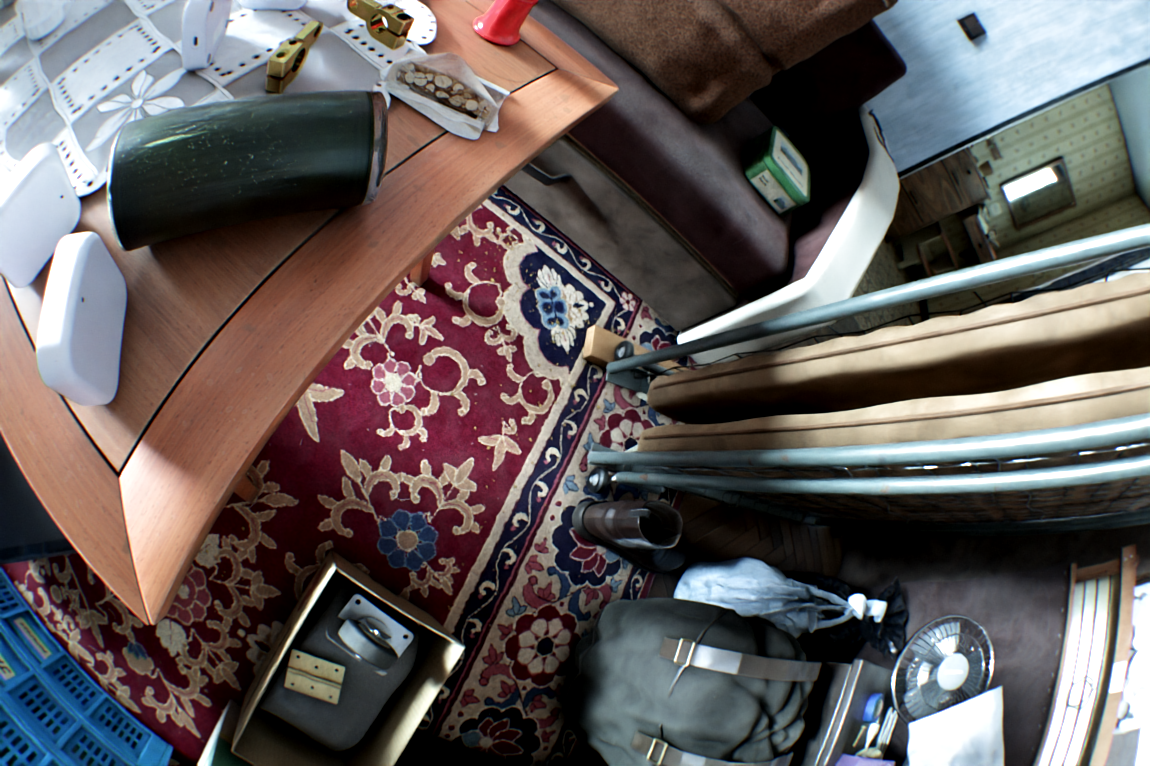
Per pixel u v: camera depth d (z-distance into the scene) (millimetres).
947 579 994
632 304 1052
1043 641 451
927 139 1010
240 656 448
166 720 311
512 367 842
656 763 461
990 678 490
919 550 1138
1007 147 1753
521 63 347
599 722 579
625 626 666
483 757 584
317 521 589
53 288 77
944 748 380
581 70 391
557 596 776
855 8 410
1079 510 458
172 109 163
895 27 772
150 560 130
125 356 143
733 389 663
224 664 426
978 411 323
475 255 854
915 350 413
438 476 717
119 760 151
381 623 489
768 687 477
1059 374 312
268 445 572
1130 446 179
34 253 88
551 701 707
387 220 247
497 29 323
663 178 715
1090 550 585
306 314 210
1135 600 283
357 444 655
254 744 319
